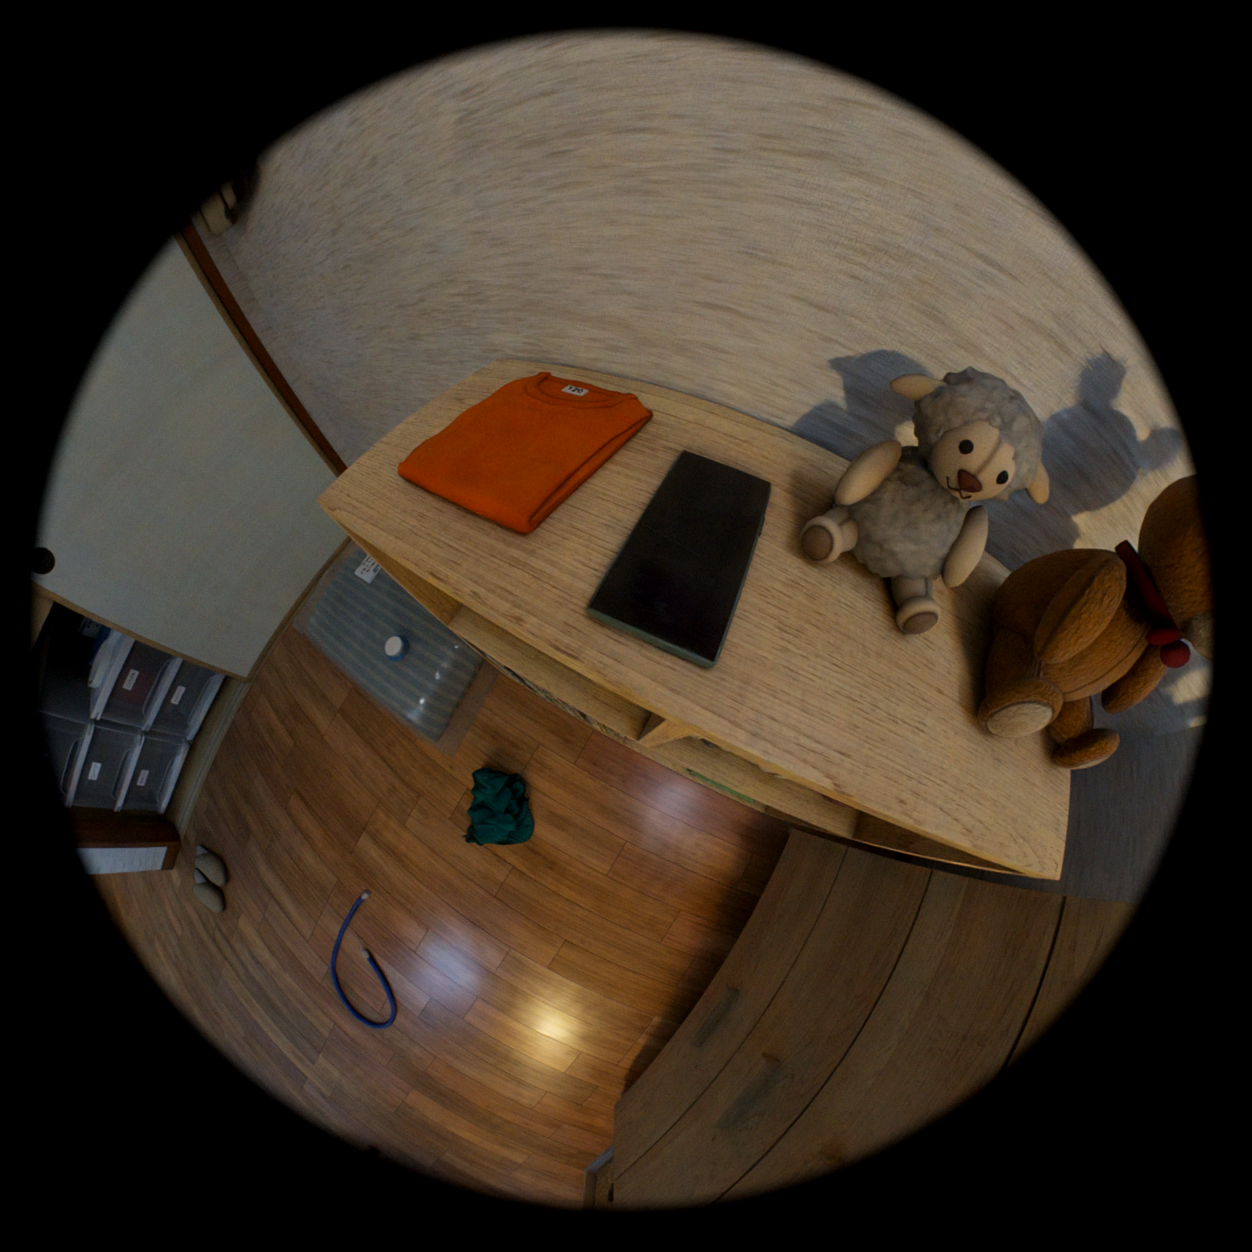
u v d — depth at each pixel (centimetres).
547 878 63.2
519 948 54.5
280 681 80.0
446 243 20.4
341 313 33.0
